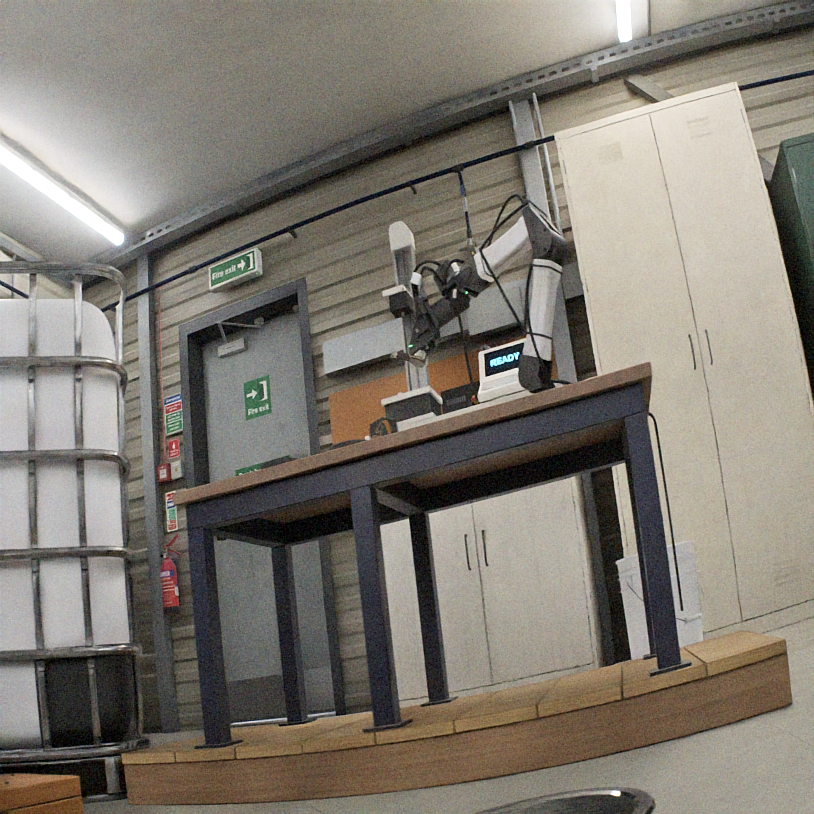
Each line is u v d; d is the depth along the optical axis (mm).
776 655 1315
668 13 3856
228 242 4954
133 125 4006
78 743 1820
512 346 3625
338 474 1702
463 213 4425
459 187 4459
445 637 3348
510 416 1589
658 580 1451
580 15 3832
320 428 4531
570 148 3579
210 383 5015
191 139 4249
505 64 4146
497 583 3310
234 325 4813
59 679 1797
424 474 1672
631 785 1099
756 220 3221
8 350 1922
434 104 4393
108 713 1853
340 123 4409
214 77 3822
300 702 2144
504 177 4375
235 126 4235
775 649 1317
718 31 3860
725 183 3296
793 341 3089
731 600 3025
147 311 4988
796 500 2988
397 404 3608
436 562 3415
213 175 4620
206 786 1648
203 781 1652
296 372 4807
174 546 4739
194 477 4746
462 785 1450
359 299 4576
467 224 4314
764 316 3151
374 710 1592
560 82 4183
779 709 1291
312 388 4550
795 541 2963
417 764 1510
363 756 1547
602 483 3941
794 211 3243
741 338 3175
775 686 1309
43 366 1937
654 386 3281
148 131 4087
